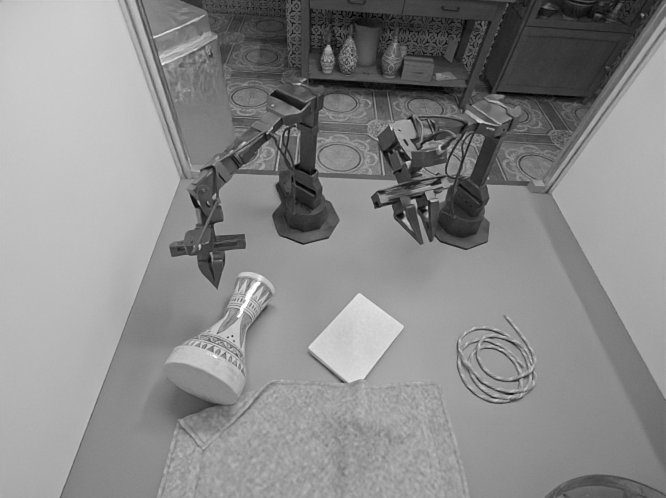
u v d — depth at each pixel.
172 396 0.815
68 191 0.687
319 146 2.668
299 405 0.816
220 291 0.990
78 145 0.712
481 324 0.974
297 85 0.825
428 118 0.730
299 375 0.861
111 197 0.834
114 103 0.834
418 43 3.214
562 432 0.817
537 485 0.750
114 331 0.865
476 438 0.798
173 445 0.752
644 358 0.935
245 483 0.719
